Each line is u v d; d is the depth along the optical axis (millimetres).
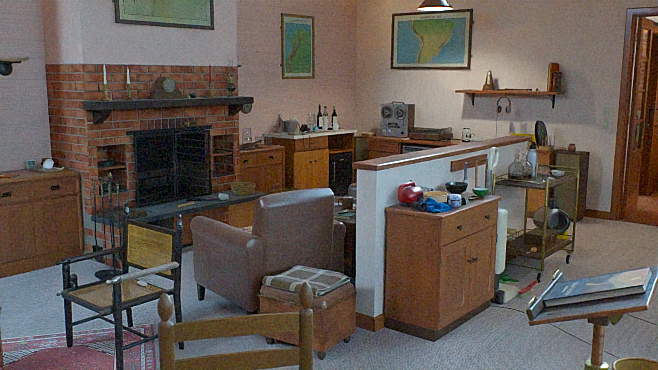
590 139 7126
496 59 7693
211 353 3662
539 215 6062
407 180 4106
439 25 8098
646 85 7307
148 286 3723
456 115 8123
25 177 5048
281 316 1898
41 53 5503
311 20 8149
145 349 3699
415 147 7996
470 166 4741
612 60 6876
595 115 7059
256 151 6987
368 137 8367
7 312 4283
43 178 5148
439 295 3760
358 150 8645
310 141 7639
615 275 2080
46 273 5122
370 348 3736
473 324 4102
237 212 6175
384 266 4005
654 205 7908
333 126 8080
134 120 5607
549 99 7355
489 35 7709
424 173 4265
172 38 5824
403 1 8392
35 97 5504
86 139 5275
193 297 4580
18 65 5363
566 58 7176
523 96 7543
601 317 2009
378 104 8851
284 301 3622
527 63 7461
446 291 3832
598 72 6981
